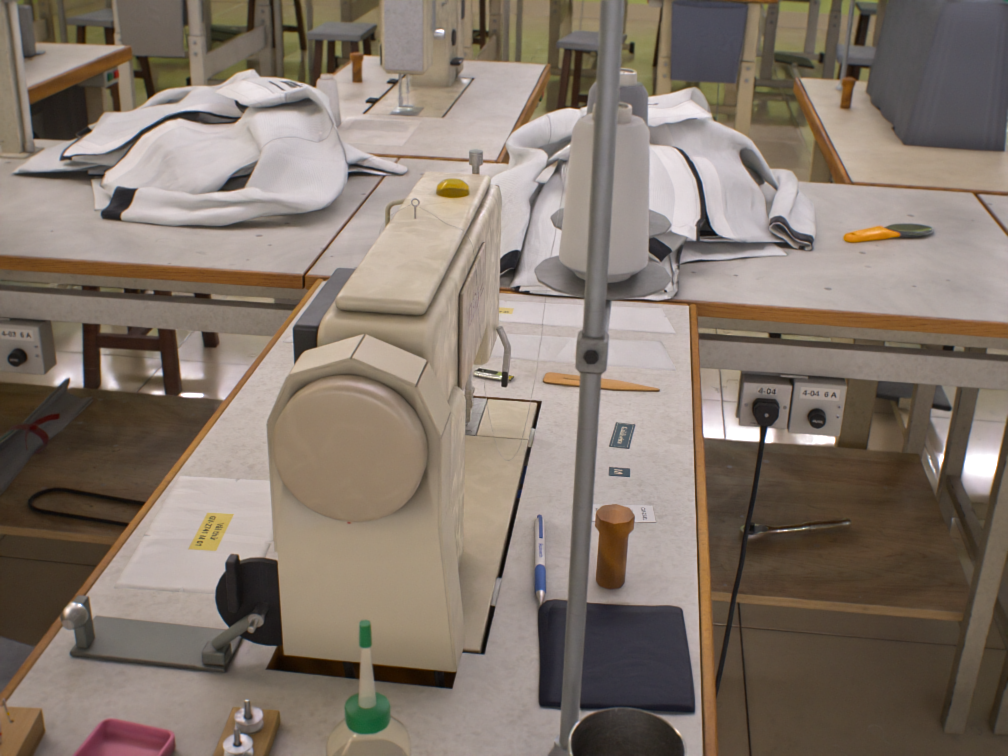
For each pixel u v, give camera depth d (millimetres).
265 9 6380
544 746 902
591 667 984
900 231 2081
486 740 906
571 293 811
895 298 1786
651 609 1057
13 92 2340
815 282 1839
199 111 2181
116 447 2426
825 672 2191
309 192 2035
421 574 929
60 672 962
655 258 1826
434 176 1264
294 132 2084
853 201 2246
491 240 1245
